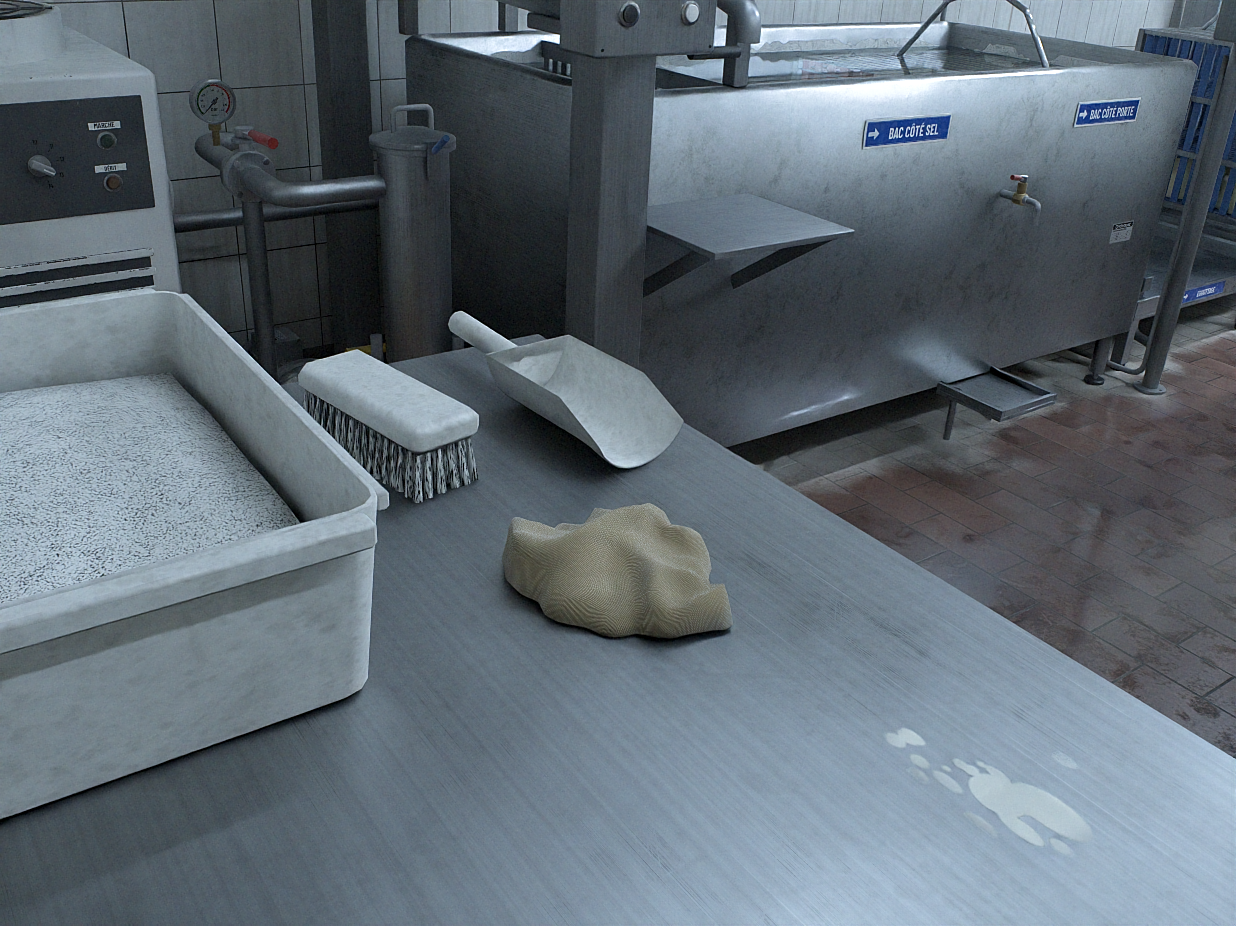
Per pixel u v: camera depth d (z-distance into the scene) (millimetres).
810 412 2550
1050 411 3151
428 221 1931
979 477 2764
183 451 686
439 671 626
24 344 768
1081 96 2667
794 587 720
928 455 2861
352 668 590
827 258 2377
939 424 3035
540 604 681
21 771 501
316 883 489
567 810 536
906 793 557
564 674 629
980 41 3435
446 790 544
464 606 683
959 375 2835
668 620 656
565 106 2047
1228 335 3817
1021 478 2771
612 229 1831
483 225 2408
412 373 999
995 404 2728
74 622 466
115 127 1833
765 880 503
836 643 668
